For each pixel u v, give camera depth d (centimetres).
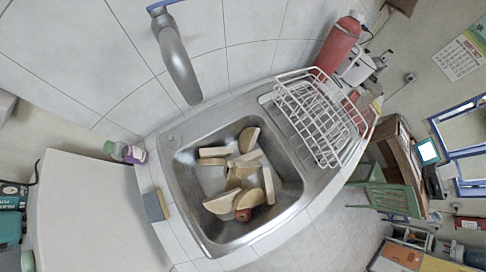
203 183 42.1
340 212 83.4
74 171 10.9
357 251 56.0
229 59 27.0
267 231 23.0
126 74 14.3
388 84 50.2
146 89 20.6
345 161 29.0
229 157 46.0
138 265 13.2
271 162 44.5
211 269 18.4
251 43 24.7
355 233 68.0
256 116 36.5
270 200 33.1
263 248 21.2
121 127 23.0
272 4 14.9
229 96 38.8
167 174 28.7
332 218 82.2
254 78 40.0
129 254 13.5
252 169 38.7
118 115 19.7
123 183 27.7
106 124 18.4
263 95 39.0
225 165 42.4
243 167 34.6
